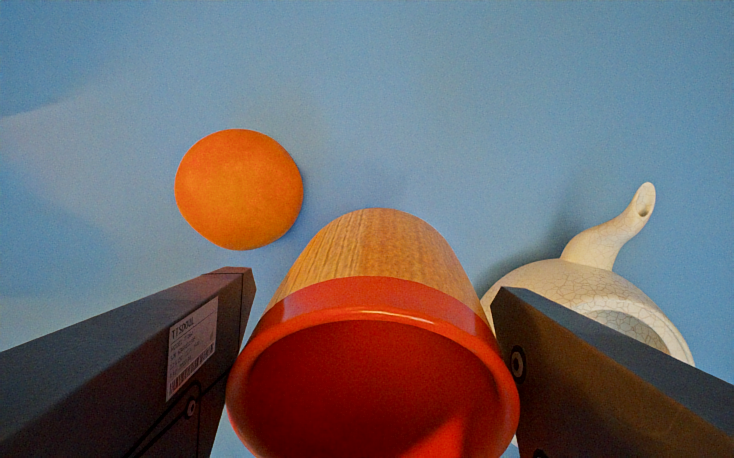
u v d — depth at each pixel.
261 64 0.282
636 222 0.211
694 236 0.293
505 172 0.288
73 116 0.275
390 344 0.136
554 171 0.290
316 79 0.283
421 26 0.288
